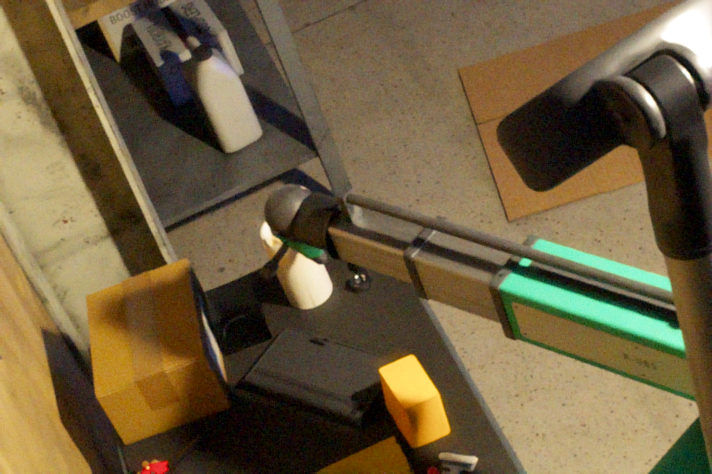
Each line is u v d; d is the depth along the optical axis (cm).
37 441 216.8
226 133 378.6
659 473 176.9
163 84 409.4
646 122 118.5
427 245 195.0
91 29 450.3
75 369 282.3
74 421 255.3
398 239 198.8
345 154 409.8
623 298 176.5
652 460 306.6
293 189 212.3
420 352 237.6
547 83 404.7
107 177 279.2
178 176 383.5
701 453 177.1
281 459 230.1
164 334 239.9
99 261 289.0
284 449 231.4
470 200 381.1
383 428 228.5
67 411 253.1
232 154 383.3
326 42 451.5
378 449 223.1
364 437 228.3
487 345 343.8
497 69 415.4
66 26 249.1
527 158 123.9
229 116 376.4
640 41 123.4
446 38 434.6
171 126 400.5
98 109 259.6
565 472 311.3
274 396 239.4
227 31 426.0
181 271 249.8
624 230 356.9
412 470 218.4
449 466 218.2
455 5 445.4
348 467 222.3
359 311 248.3
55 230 282.2
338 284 254.5
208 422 240.4
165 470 233.9
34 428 219.0
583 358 183.0
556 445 317.1
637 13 415.3
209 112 374.5
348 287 253.3
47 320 276.0
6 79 261.8
